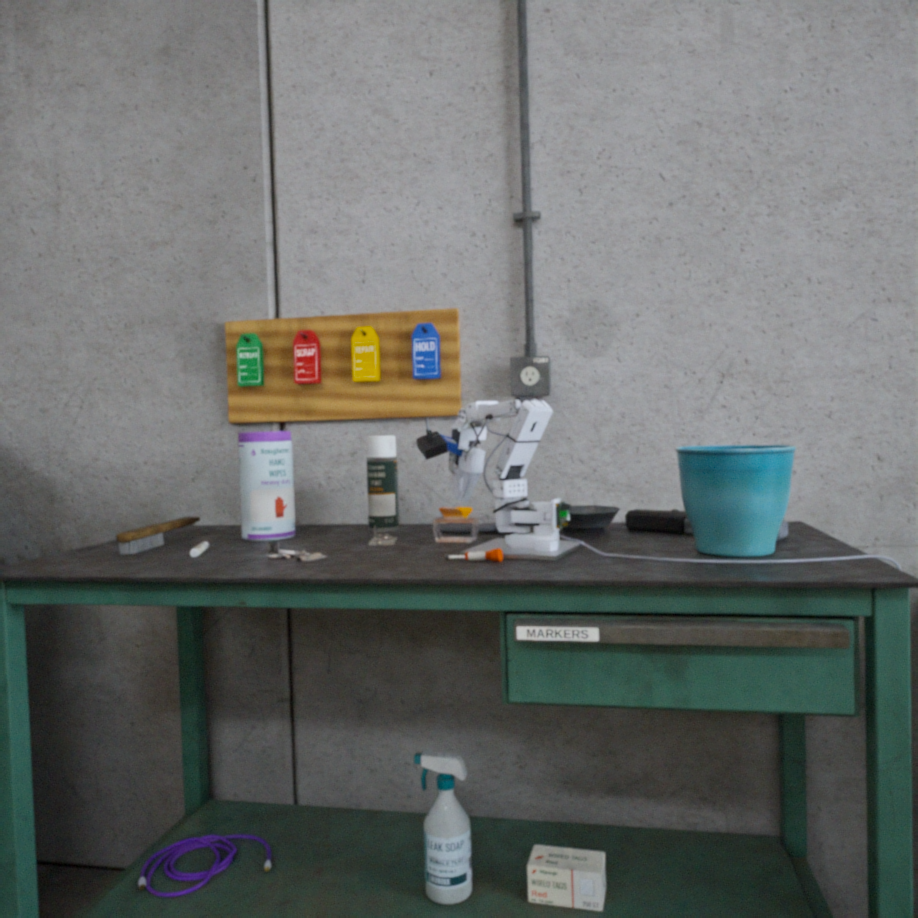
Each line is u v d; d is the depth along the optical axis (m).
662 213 1.675
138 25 1.886
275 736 1.890
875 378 1.609
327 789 1.870
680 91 1.659
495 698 1.785
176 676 1.933
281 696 1.883
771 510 1.184
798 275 1.629
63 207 1.942
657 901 1.429
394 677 1.828
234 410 1.858
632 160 1.683
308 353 1.790
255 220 1.849
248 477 1.549
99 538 1.959
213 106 1.858
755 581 1.019
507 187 1.735
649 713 1.721
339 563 1.254
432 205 1.768
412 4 1.759
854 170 1.602
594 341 1.712
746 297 1.650
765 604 1.048
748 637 1.023
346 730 1.855
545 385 1.691
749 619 1.056
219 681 1.912
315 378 1.789
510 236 1.738
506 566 1.182
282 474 1.561
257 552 1.399
